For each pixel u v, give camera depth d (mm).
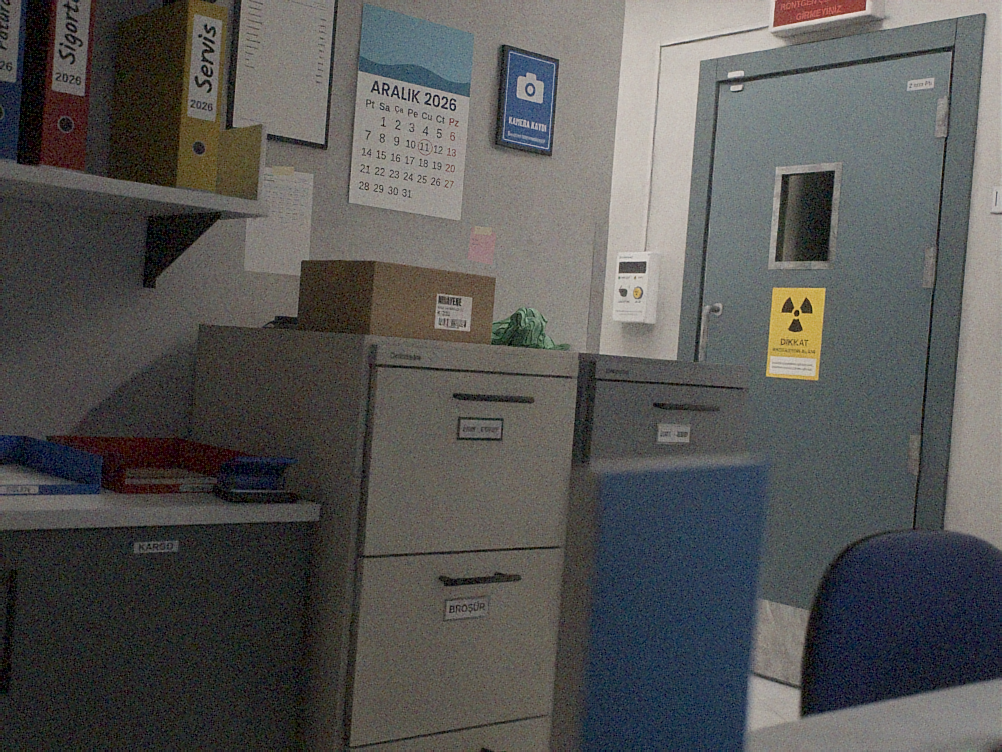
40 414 2310
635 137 4814
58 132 2003
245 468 2078
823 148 4149
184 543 1949
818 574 4088
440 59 2824
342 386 2079
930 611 1284
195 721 1980
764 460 637
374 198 2736
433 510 2122
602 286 3190
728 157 4453
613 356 2397
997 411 3658
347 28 2671
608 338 4875
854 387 4017
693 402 2519
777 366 4248
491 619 2219
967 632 1316
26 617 1801
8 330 2264
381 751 2085
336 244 2687
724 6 4509
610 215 4898
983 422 3689
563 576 510
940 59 3840
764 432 4278
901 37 3935
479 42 2896
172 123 2155
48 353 2312
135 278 2409
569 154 3094
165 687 1944
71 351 2339
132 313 2409
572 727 506
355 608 2050
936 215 3826
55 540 1820
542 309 3069
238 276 2546
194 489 2096
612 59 3165
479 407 2172
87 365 2360
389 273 2221
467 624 2185
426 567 2121
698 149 4547
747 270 4365
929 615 1282
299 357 2186
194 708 1977
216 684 1999
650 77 4769
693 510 574
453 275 2331
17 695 1800
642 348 4737
